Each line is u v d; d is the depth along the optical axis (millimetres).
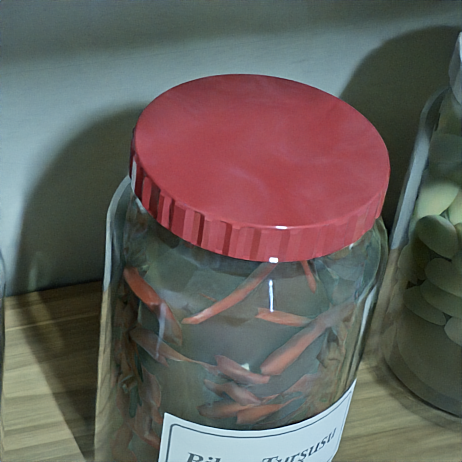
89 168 630
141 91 610
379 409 624
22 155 611
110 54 590
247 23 604
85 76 593
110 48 588
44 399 612
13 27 563
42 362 630
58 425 601
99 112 609
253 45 614
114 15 577
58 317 654
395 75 657
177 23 591
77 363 631
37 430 598
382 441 608
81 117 608
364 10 623
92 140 619
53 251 657
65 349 638
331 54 634
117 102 609
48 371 626
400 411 624
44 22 567
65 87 593
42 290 673
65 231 651
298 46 623
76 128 611
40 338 642
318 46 628
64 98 597
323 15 616
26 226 640
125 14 578
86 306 662
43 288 672
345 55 637
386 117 674
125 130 622
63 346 639
